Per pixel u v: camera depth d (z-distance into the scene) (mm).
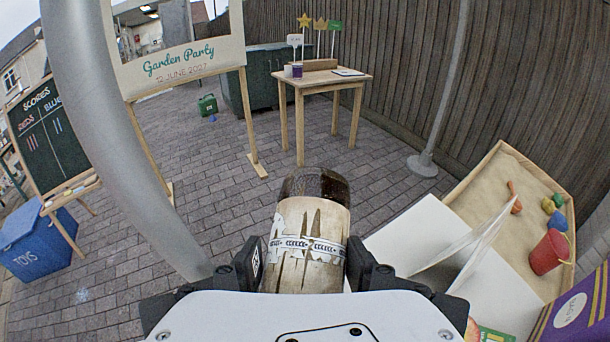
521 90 780
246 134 2015
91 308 638
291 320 53
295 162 1661
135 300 764
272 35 3435
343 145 1859
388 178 1512
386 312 55
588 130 403
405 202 1326
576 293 89
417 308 55
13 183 924
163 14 2873
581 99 395
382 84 1876
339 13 1893
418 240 306
